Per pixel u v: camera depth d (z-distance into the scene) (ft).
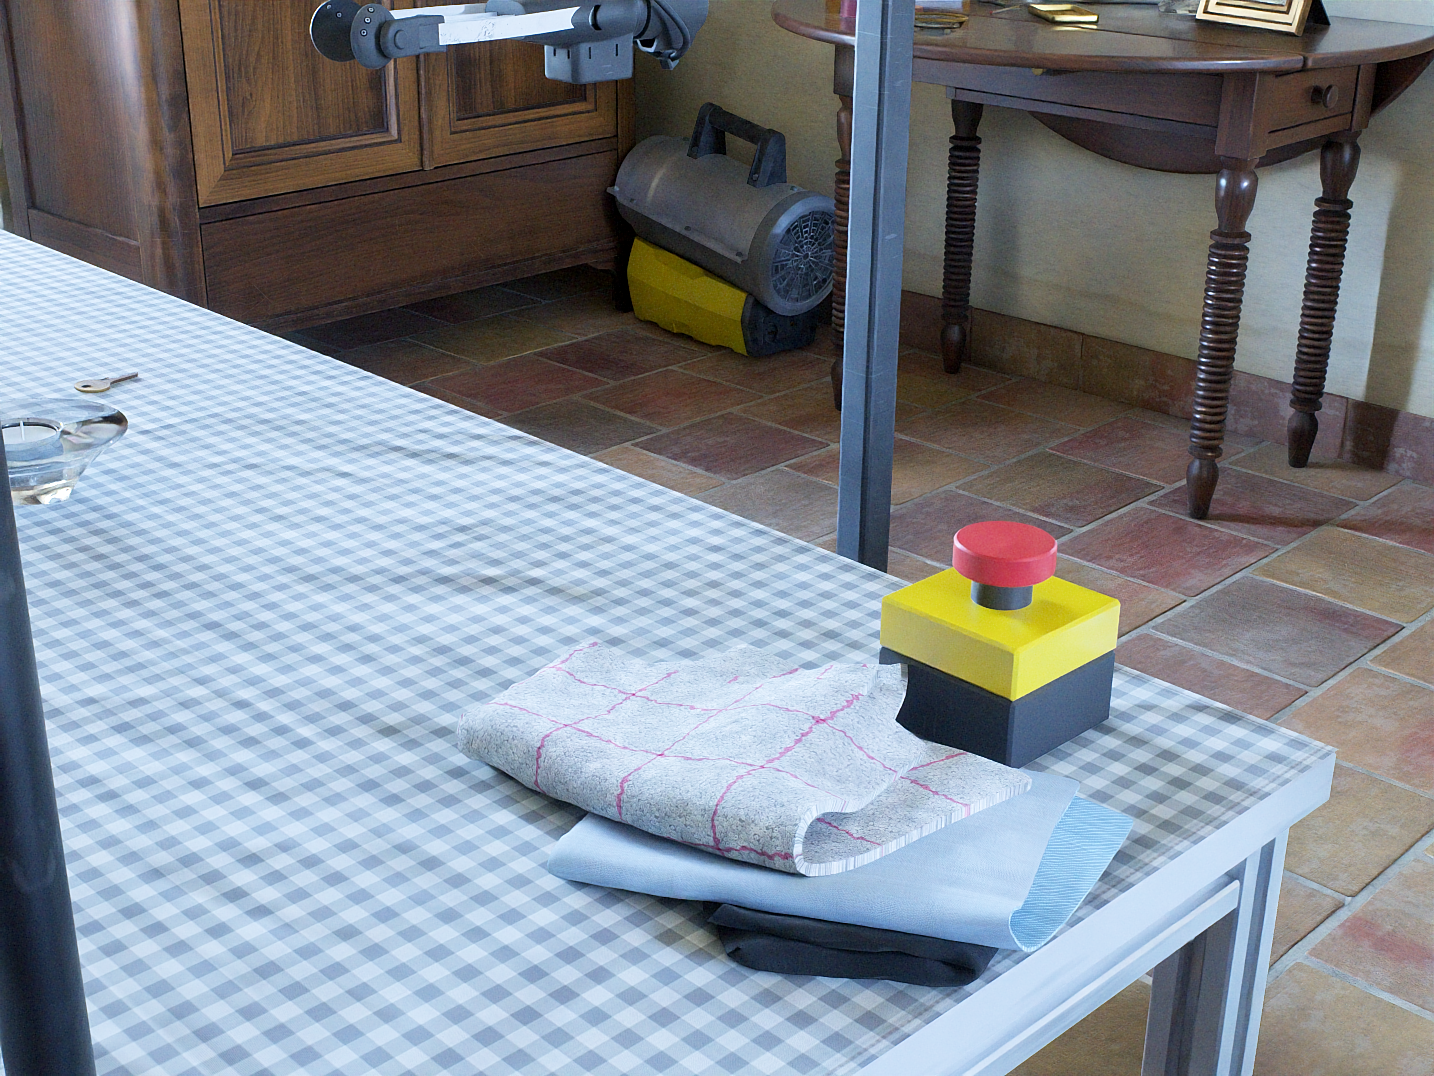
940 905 1.925
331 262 11.043
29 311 4.247
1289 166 10.096
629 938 2.013
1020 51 8.283
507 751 2.282
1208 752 2.406
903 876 2.031
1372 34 8.901
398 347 12.106
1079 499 9.729
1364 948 6.057
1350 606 8.536
